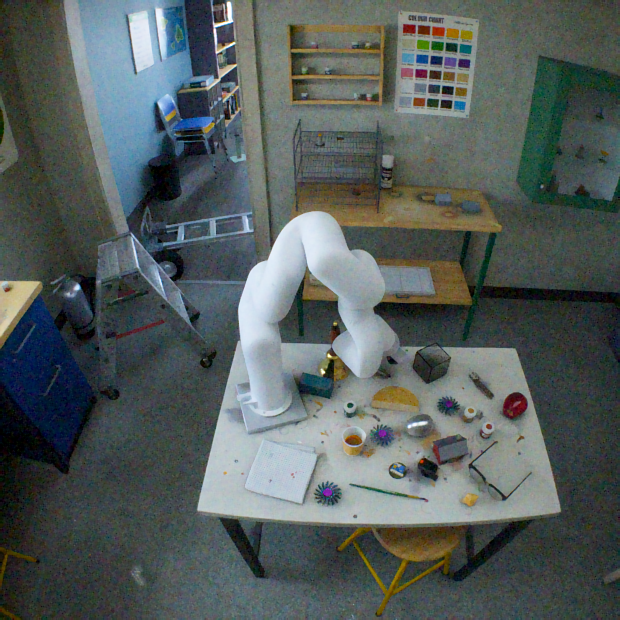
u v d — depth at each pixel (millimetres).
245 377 1296
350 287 839
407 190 2351
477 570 1551
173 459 2032
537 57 1803
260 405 1162
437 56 1891
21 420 1594
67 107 2133
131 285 1984
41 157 2383
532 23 1683
